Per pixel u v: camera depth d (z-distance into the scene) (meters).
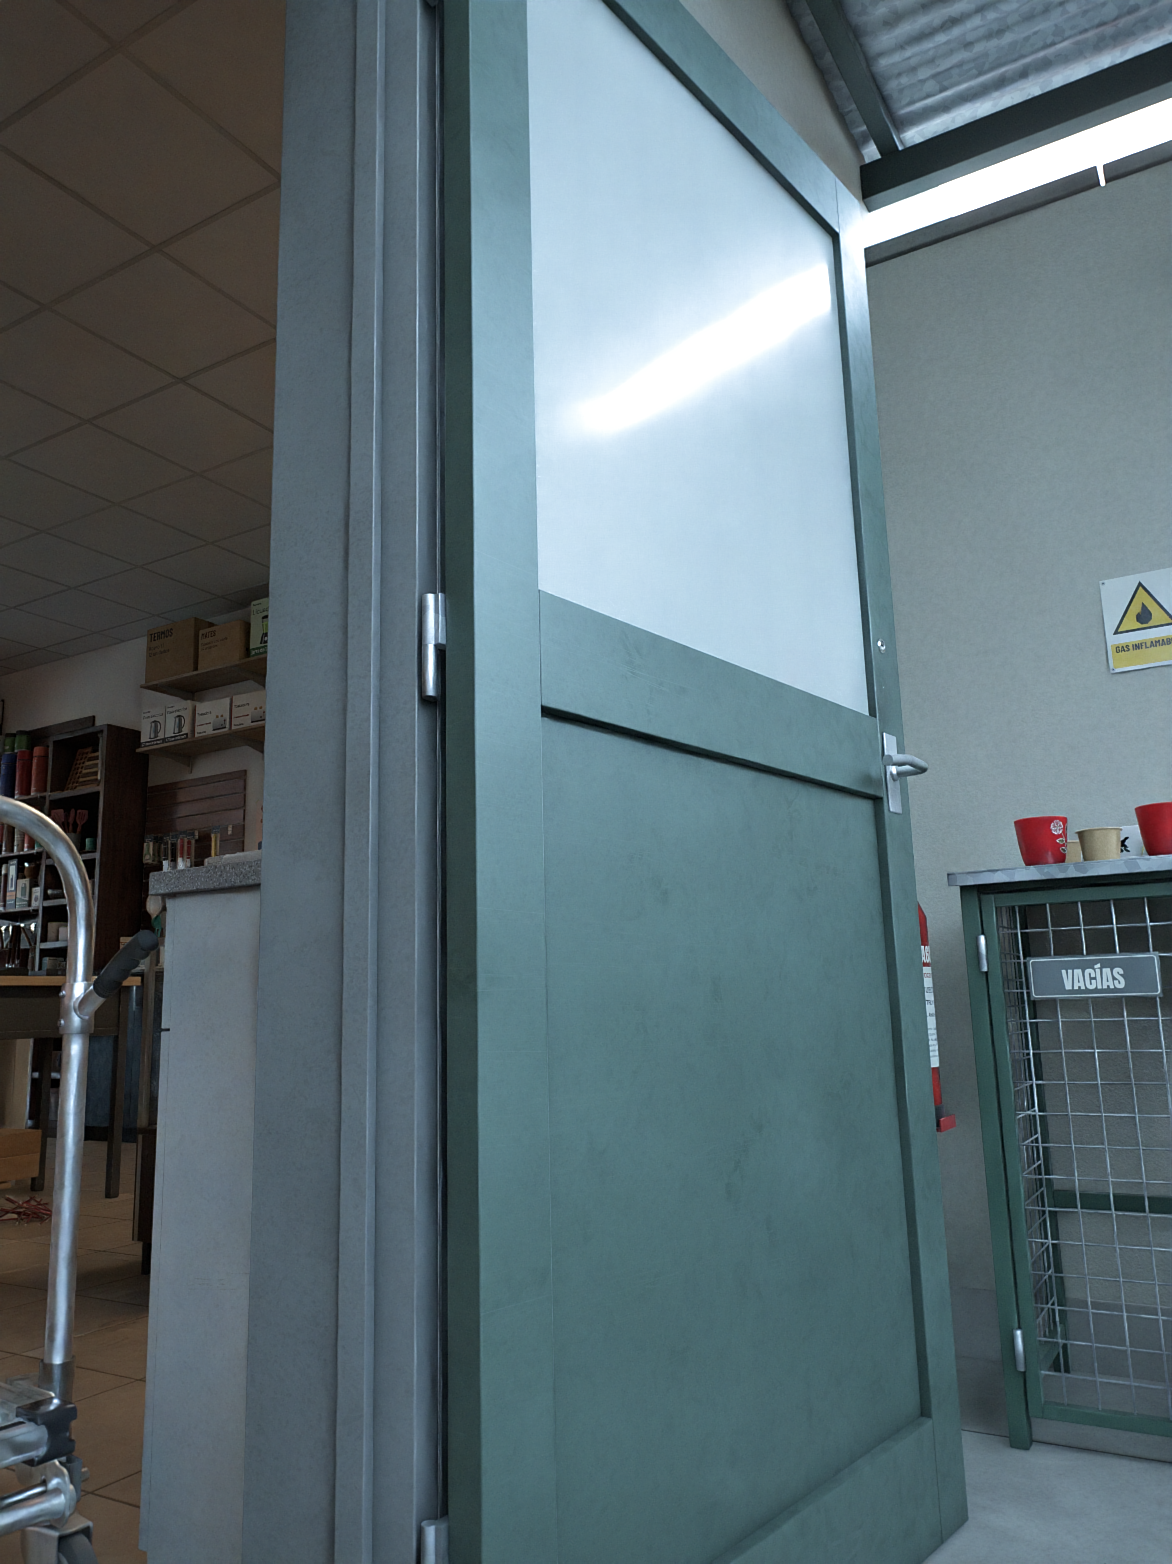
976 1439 1.855
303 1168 1.053
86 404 4.822
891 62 2.651
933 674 2.530
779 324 1.668
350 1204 1.003
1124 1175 2.190
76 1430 2.011
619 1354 1.082
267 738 1.164
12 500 5.694
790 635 1.554
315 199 1.256
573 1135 1.077
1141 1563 1.440
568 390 1.240
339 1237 1.004
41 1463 1.255
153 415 4.925
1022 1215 1.858
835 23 2.474
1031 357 2.526
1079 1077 2.256
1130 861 1.829
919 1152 1.598
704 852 1.318
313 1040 1.070
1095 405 2.439
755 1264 1.277
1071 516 2.429
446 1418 0.979
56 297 4.102
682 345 1.443
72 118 3.289
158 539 6.208
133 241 3.818
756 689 1.433
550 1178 1.045
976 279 2.619
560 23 1.333
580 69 1.352
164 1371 1.372
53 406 4.826
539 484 1.177
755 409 1.571
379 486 1.133
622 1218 1.114
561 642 1.145
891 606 1.800
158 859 7.254
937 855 2.464
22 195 3.590
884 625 1.768
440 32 1.244
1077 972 1.873
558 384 1.228
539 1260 0.997
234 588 6.953
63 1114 1.436
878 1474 1.386
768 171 1.712
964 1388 2.096
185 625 7.115
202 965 1.445
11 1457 1.237
